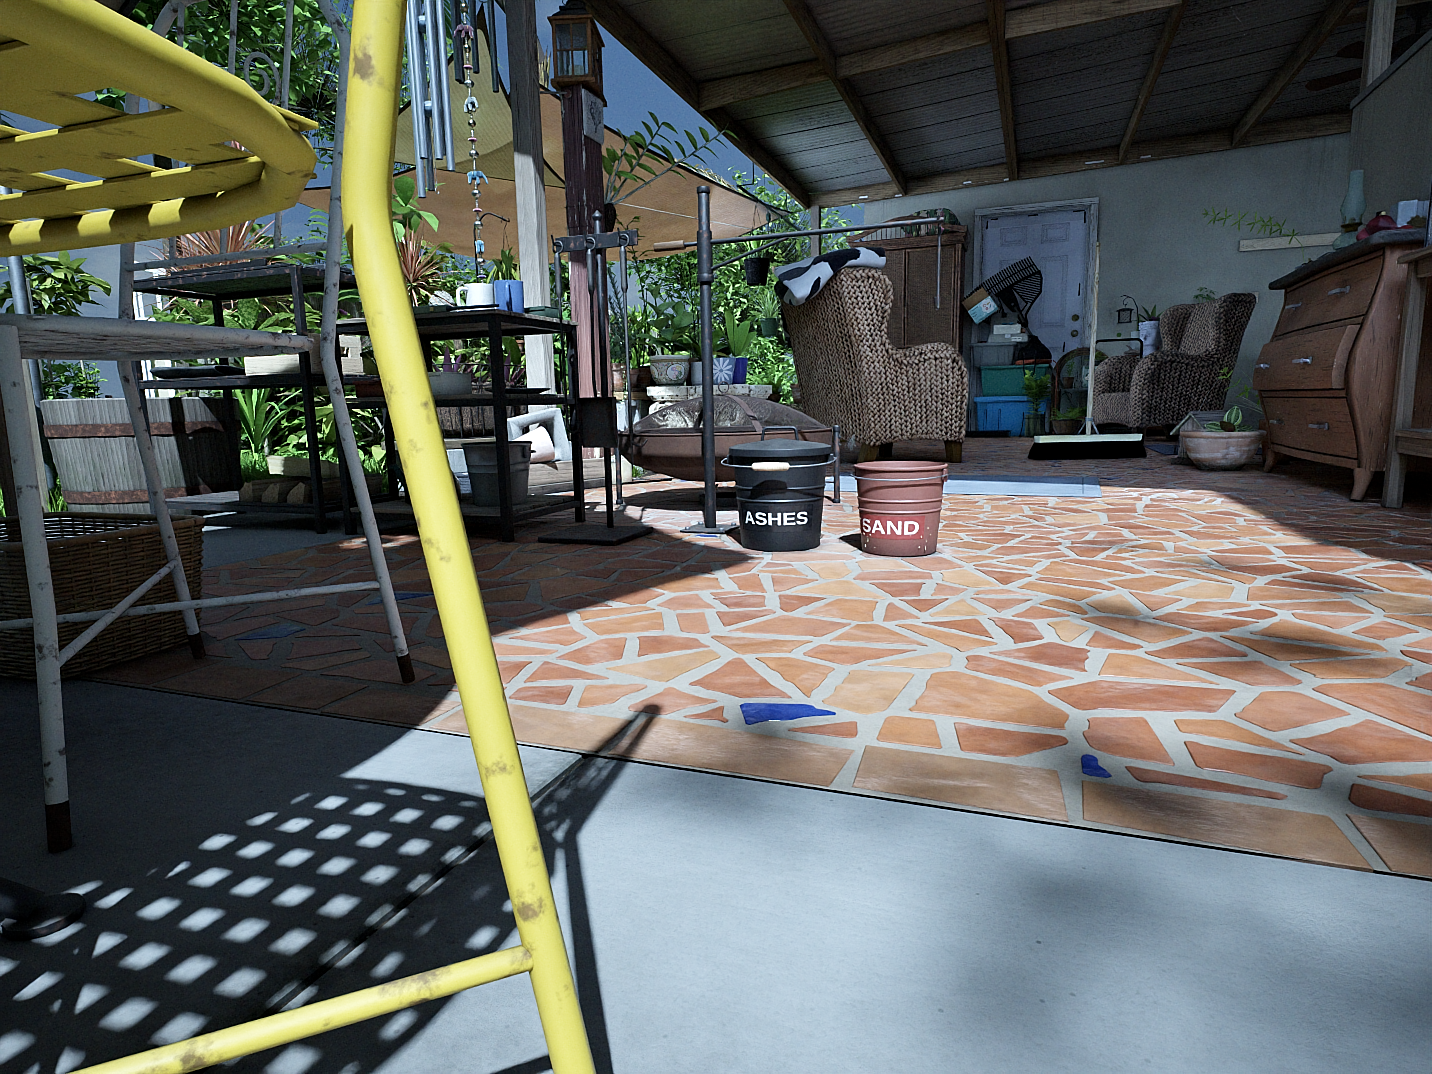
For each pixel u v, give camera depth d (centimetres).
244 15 620.8
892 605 147.0
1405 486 307.5
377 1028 49.2
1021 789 77.2
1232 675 106.8
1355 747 84.6
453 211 647.1
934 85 557.3
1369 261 267.3
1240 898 59.9
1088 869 64.0
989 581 164.3
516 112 347.7
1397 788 76.0
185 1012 50.8
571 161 371.0
